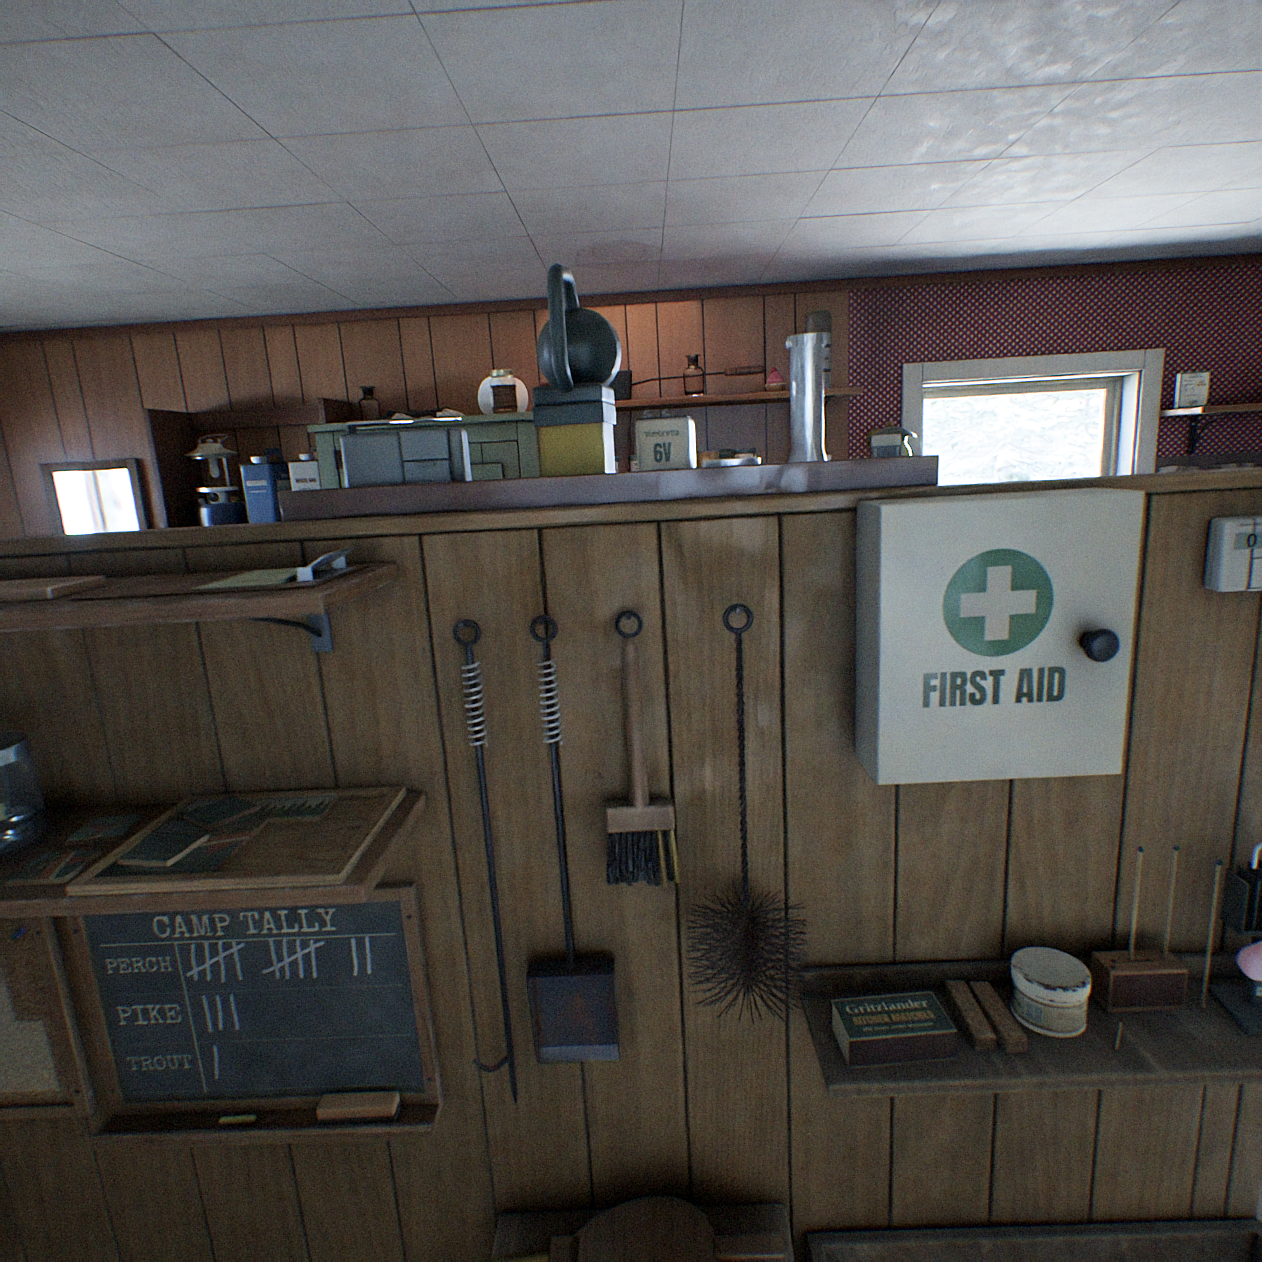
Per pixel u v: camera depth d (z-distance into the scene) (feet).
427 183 4.965
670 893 3.235
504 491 3.025
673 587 2.959
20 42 3.166
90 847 2.815
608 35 3.360
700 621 2.986
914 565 2.629
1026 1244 3.481
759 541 2.917
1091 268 8.409
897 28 3.440
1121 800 3.118
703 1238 3.261
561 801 3.218
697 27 3.339
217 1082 3.423
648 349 8.693
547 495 3.026
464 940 3.307
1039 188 5.777
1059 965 3.037
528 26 3.256
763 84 3.890
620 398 8.215
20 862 2.731
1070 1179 3.504
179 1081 3.425
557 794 3.004
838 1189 3.535
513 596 2.976
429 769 3.133
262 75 3.529
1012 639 2.676
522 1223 3.496
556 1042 3.289
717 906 3.241
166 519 8.305
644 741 3.095
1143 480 2.835
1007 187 5.711
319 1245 3.647
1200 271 8.435
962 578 2.634
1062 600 2.646
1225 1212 3.535
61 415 8.944
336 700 3.078
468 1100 3.464
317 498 3.042
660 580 2.970
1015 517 2.590
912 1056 2.859
